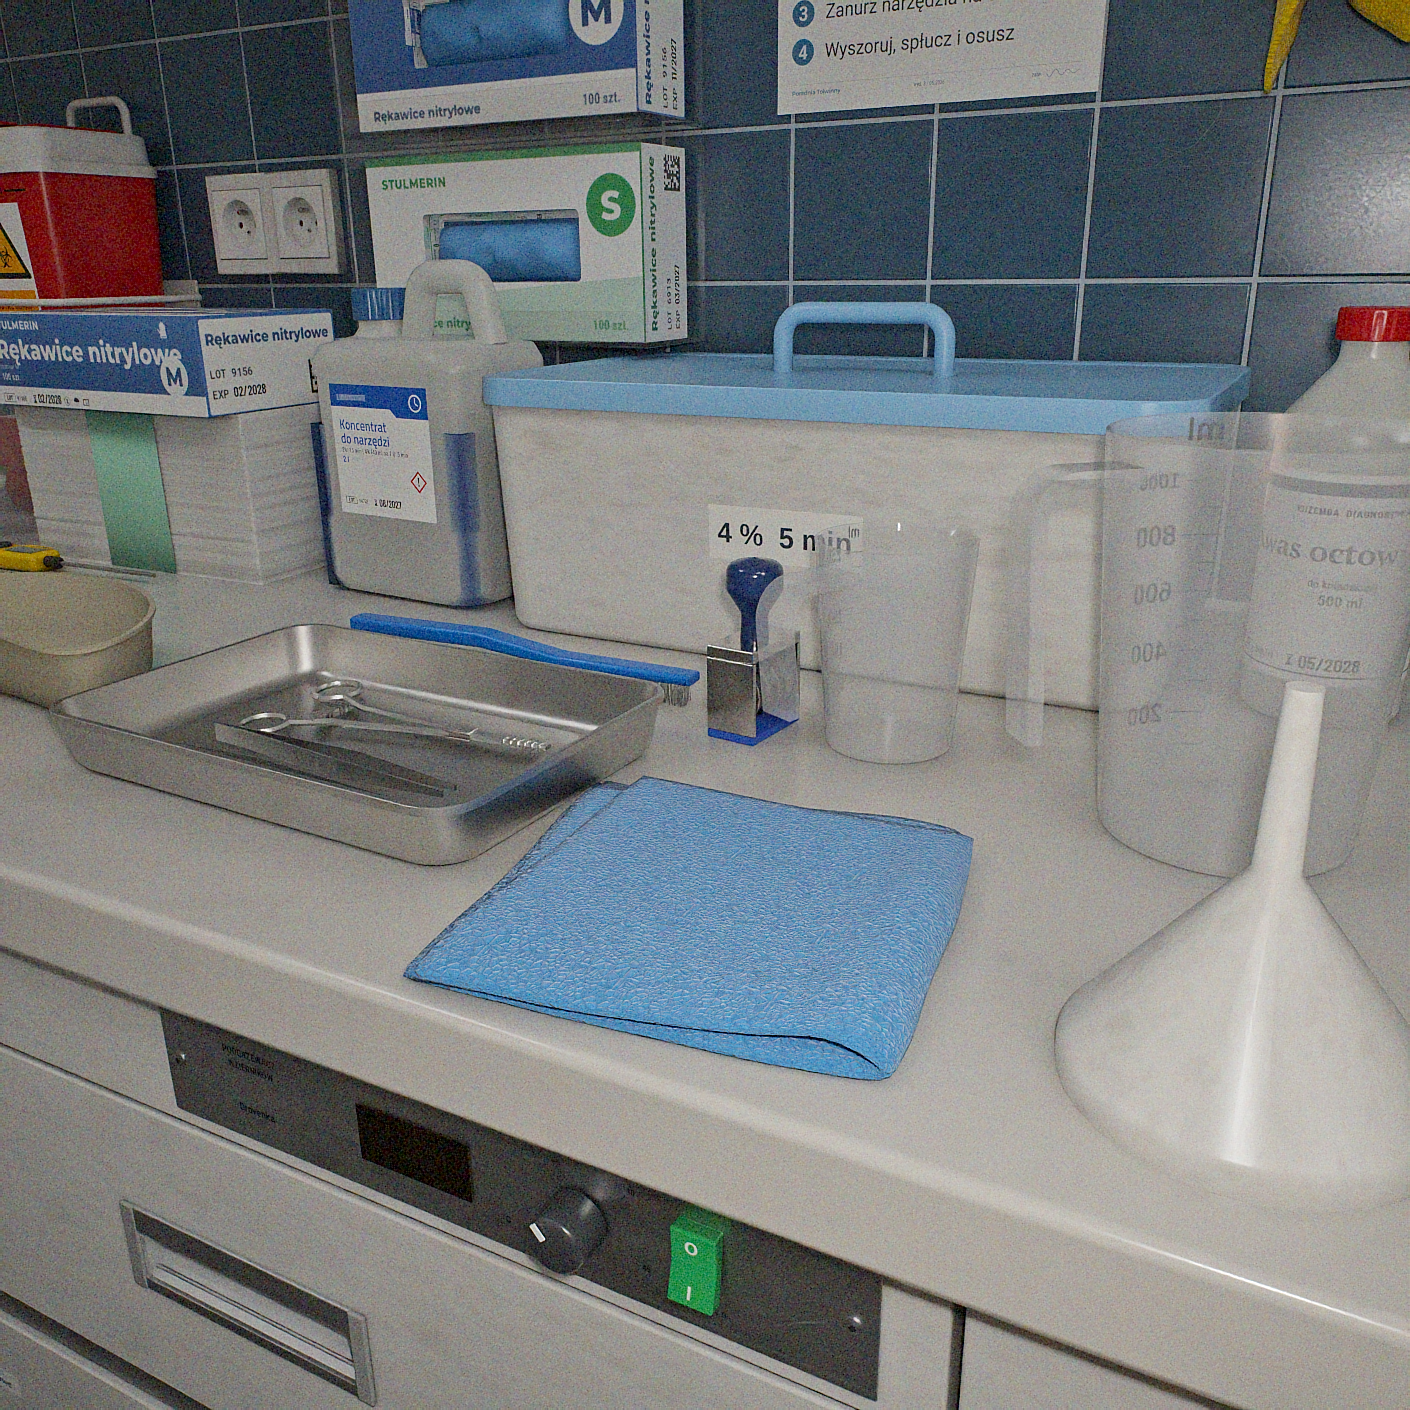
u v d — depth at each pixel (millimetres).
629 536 713
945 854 447
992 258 801
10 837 501
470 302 785
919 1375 358
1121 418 561
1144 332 772
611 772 548
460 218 919
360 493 833
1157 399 561
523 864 452
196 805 528
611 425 694
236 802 510
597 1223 395
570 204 849
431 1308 462
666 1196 383
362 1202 465
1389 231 697
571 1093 362
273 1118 470
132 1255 554
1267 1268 280
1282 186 714
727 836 468
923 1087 342
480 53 845
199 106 1071
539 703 615
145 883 462
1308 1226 291
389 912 439
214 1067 479
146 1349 580
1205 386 613
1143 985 331
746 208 868
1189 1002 317
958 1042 361
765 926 406
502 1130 383
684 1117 344
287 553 913
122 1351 592
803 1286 367
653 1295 399
